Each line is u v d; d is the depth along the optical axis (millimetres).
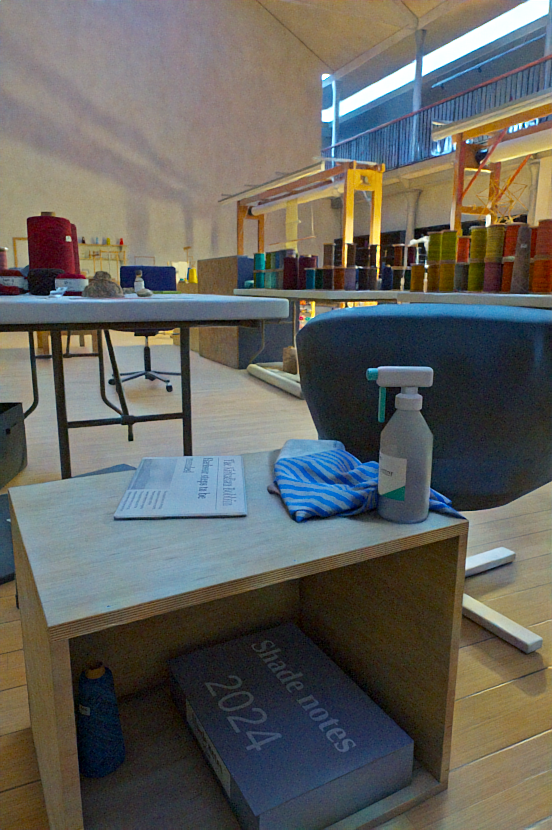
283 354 5192
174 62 14346
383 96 17938
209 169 15205
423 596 903
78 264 2010
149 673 1121
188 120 14750
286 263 4242
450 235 2840
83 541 753
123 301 1231
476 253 2682
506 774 953
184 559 705
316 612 1200
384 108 18583
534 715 1085
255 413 3635
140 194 14625
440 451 1186
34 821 865
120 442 2948
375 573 1007
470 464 1186
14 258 13731
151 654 1116
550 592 1522
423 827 859
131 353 6783
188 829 834
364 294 3722
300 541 757
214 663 1076
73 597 618
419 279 3110
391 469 803
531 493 2252
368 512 855
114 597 619
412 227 13774
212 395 4221
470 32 13494
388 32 13681
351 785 845
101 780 915
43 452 2765
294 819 803
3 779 938
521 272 2469
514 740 1024
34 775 946
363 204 15937
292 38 15423
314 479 920
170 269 4623
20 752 992
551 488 2309
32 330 1321
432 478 1202
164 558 708
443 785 917
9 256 13698
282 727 921
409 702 960
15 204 13538
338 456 991
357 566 1053
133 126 14249
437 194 13252
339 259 16981
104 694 906
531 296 2355
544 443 1206
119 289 1474
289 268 4239
